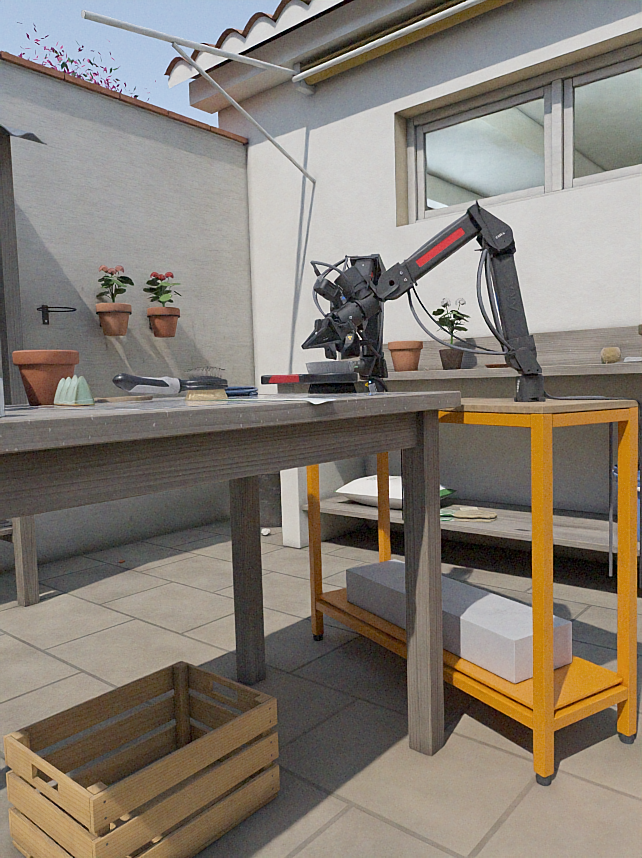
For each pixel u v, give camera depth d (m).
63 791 1.054
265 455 1.057
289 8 3.408
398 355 3.146
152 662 1.982
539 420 1.274
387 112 3.413
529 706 1.363
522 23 2.928
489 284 1.431
